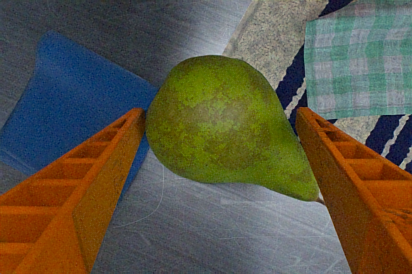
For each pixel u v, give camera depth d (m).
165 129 0.140
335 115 0.299
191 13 0.315
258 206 0.313
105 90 0.306
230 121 0.135
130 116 0.149
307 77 0.302
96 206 0.099
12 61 0.332
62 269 0.079
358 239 0.088
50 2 0.327
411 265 0.066
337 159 0.108
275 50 0.306
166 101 0.141
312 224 0.309
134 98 0.305
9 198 0.090
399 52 0.292
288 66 0.305
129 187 0.324
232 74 0.139
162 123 0.141
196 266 0.319
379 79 0.294
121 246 0.325
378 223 0.079
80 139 0.321
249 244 0.314
